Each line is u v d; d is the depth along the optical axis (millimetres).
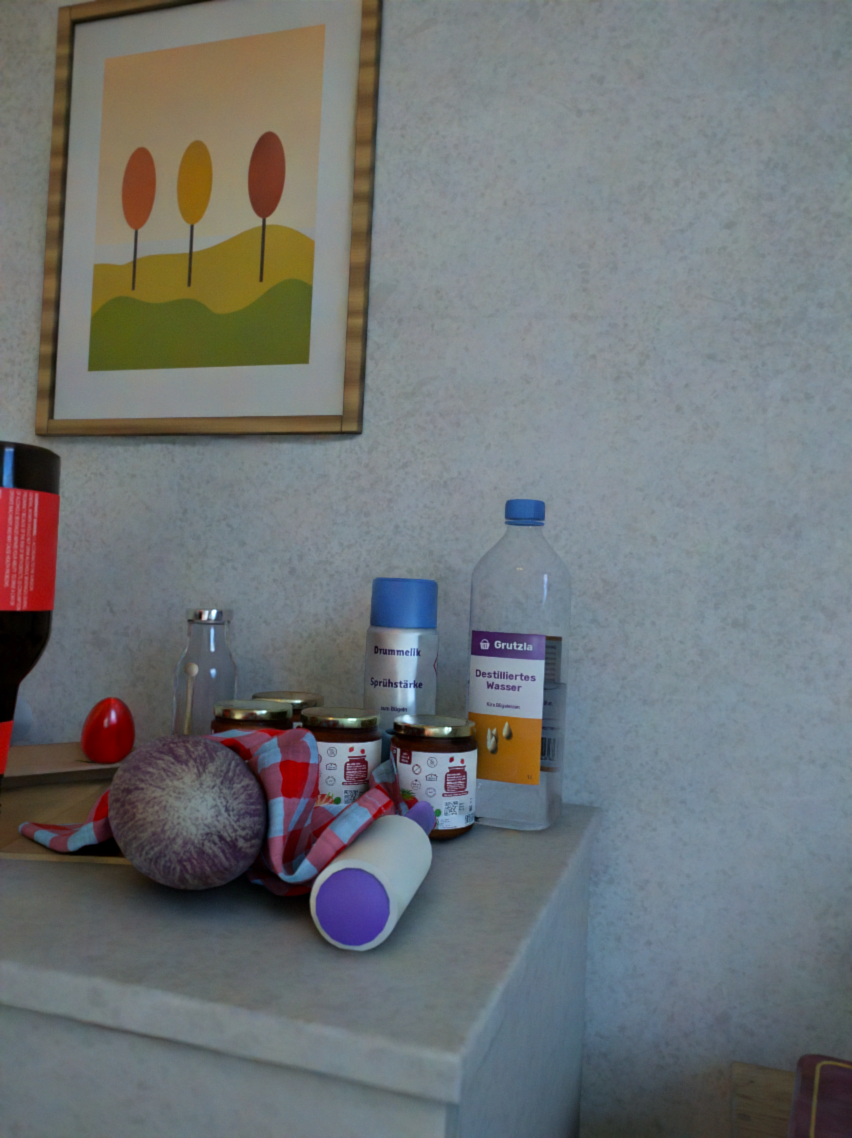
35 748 887
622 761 842
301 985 432
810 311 807
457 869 623
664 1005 823
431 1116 388
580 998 797
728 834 812
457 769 688
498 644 732
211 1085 420
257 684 958
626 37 865
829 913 784
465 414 900
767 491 812
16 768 855
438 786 683
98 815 591
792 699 800
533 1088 583
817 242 807
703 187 839
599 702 850
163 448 1003
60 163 1040
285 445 958
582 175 873
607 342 860
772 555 809
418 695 786
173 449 1000
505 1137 502
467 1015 409
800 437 806
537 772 721
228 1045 405
